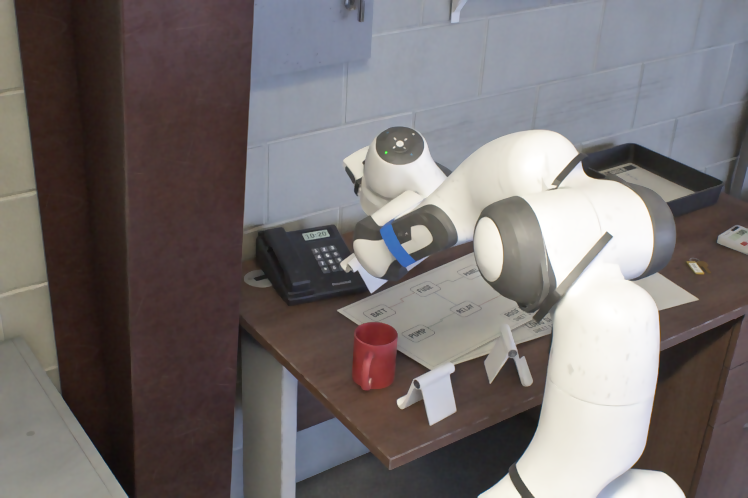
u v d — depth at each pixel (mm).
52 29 1742
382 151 1363
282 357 1893
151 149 1417
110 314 1981
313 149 2202
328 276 2105
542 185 1056
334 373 1845
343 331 1973
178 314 1611
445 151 2441
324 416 2345
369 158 1392
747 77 3053
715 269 2257
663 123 2906
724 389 2272
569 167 1055
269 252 2133
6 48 1723
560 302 986
